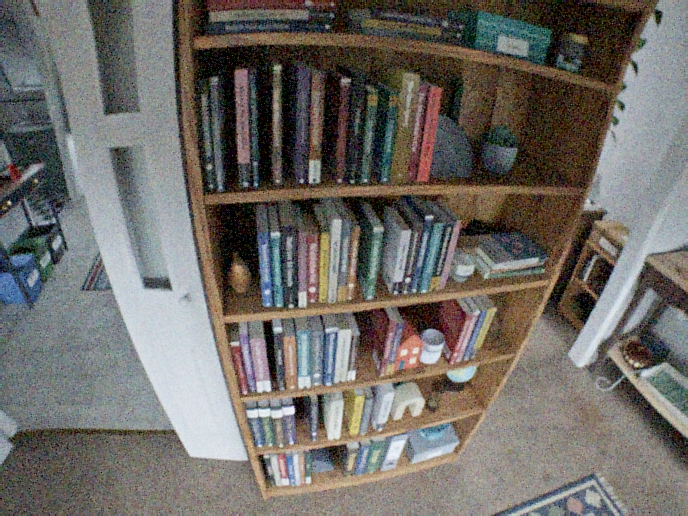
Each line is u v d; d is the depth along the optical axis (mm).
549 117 845
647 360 1635
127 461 1370
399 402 1176
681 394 1522
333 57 762
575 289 2370
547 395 1826
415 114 601
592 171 734
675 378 1609
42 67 2701
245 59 723
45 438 1375
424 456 1423
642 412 1668
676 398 1501
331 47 748
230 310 758
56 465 1285
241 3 463
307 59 753
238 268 724
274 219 719
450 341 1021
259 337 821
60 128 3064
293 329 855
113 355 1881
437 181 692
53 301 2176
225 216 925
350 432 1160
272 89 553
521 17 767
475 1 731
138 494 1252
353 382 973
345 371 949
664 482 1358
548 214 906
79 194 3542
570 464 1448
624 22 574
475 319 955
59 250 2569
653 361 1724
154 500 1245
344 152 620
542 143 891
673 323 1750
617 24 587
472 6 738
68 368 1740
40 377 1650
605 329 1812
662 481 1361
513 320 1091
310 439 1140
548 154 875
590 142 721
